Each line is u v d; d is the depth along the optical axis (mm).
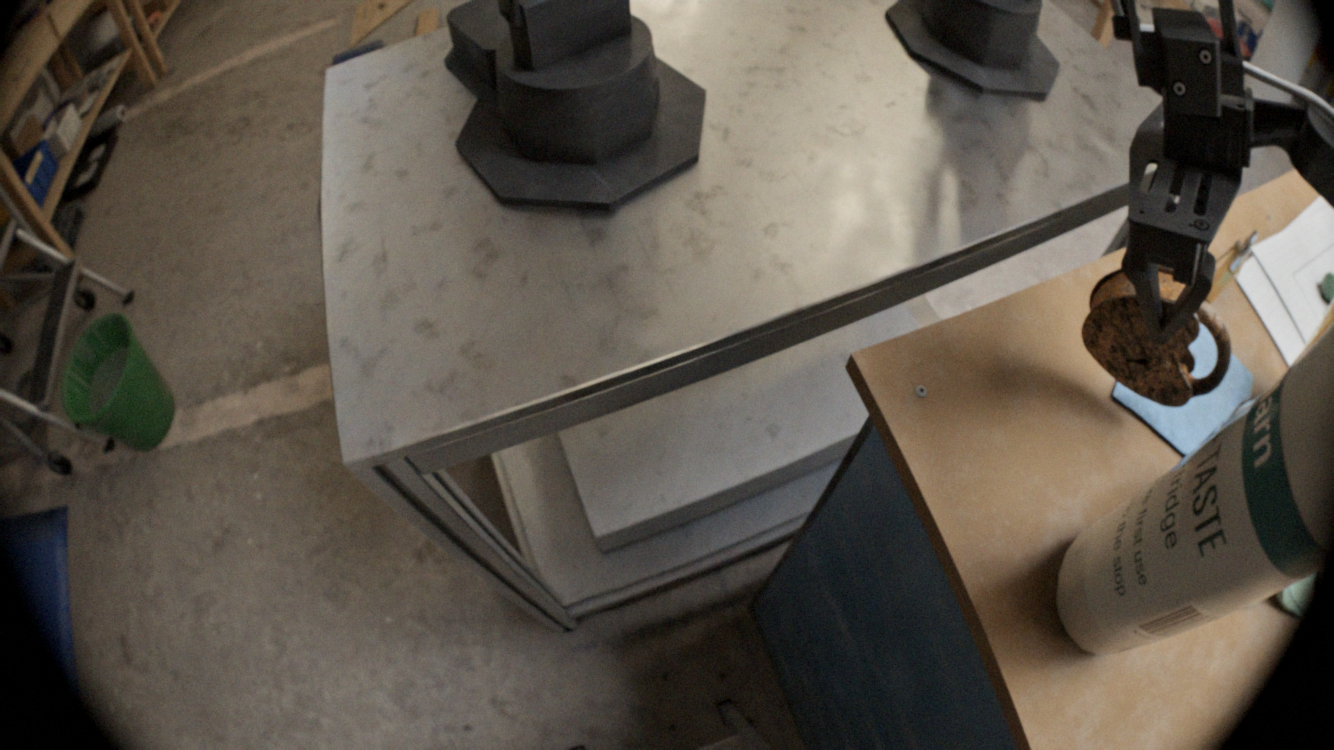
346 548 1158
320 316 1492
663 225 479
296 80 2131
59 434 1245
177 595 1042
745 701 1000
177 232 1693
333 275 459
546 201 487
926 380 379
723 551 1040
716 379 1103
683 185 502
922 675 419
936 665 393
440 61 618
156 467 1226
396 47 643
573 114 465
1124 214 1673
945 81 591
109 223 1750
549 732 965
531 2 415
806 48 616
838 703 668
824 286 446
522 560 747
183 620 1009
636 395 445
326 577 1117
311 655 1014
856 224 478
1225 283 384
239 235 1667
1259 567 137
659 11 659
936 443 355
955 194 498
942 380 379
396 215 492
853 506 499
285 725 912
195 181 1833
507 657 1049
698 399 1082
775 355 1128
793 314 437
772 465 1012
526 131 485
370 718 951
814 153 523
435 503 460
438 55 625
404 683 1003
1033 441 351
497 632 1077
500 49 482
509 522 1207
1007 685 267
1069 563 277
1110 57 656
